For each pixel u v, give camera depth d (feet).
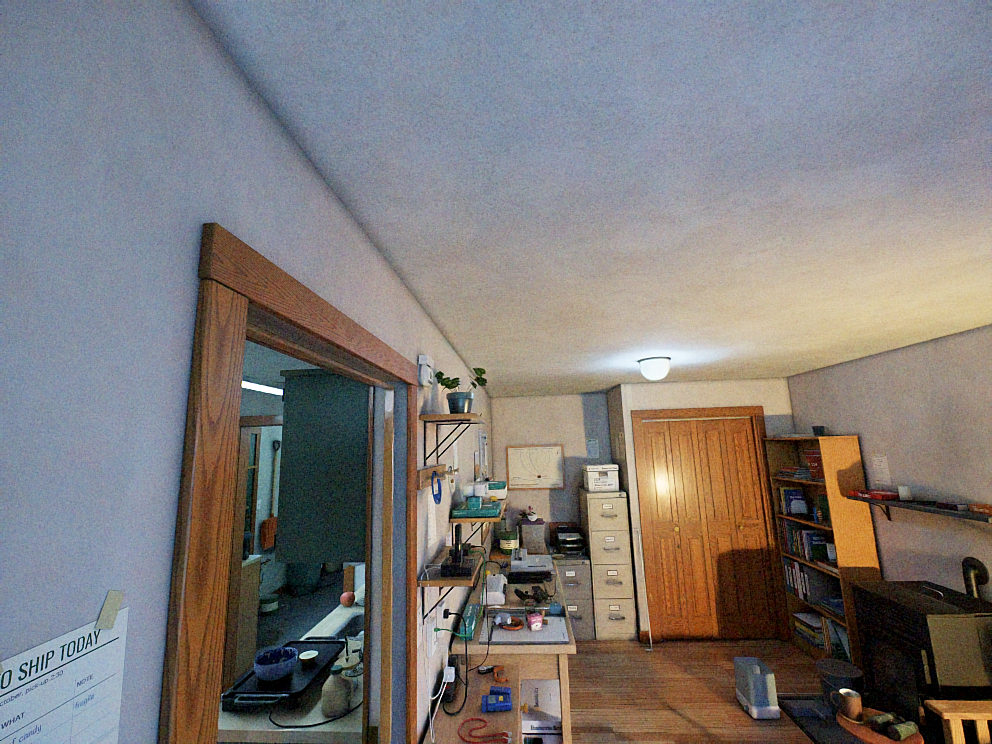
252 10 1.813
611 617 13.072
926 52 2.107
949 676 7.068
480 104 2.365
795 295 5.762
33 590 1.124
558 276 4.855
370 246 3.859
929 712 7.140
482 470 12.361
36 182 1.173
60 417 1.212
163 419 1.564
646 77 2.219
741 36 2.003
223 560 1.761
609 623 13.047
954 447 8.423
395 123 2.484
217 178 1.902
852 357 10.610
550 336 7.576
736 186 3.212
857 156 2.898
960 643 7.141
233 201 2.005
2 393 1.076
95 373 1.319
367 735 4.286
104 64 1.384
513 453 16.335
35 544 1.134
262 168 2.247
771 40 2.026
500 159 2.829
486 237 3.890
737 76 2.227
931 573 9.010
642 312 6.322
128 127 1.465
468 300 5.564
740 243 4.163
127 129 1.461
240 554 11.217
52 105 1.221
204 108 1.836
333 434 5.154
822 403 12.176
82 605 1.247
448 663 5.944
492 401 16.764
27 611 1.108
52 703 1.152
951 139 2.748
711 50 2.072
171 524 1.578
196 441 1.649
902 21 1.944
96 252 1.337
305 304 2.520
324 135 2.559
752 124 2.575
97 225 1.343
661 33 1.978
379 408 4.905
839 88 2.320
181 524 1.593
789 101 2.403
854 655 9.995
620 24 1.930
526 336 7.523
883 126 2.618
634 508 13.404
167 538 1.557
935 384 8.769
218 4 1.783
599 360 9.959
